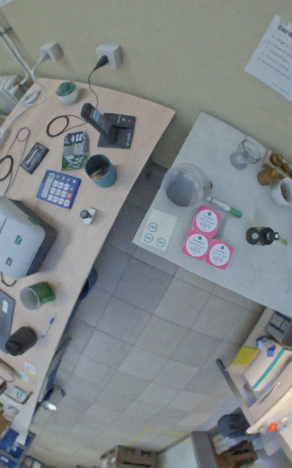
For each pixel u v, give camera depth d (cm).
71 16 23.7
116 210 55.4
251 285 50.8
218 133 52.1
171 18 22.0
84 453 121.5
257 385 85.2
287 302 50.5
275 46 17.4
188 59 34.7
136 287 130.2
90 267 55.0
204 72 37.2
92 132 56.1
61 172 55.8
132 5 19.5
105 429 124.9
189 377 127.8
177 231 51.2
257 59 24.1
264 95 33.8
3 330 52.9
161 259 130.7
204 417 125.6
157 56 37.4
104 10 21.8
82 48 39.6
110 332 129.2
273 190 49.4
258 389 84.0
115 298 130.0
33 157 54.4
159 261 130.7
